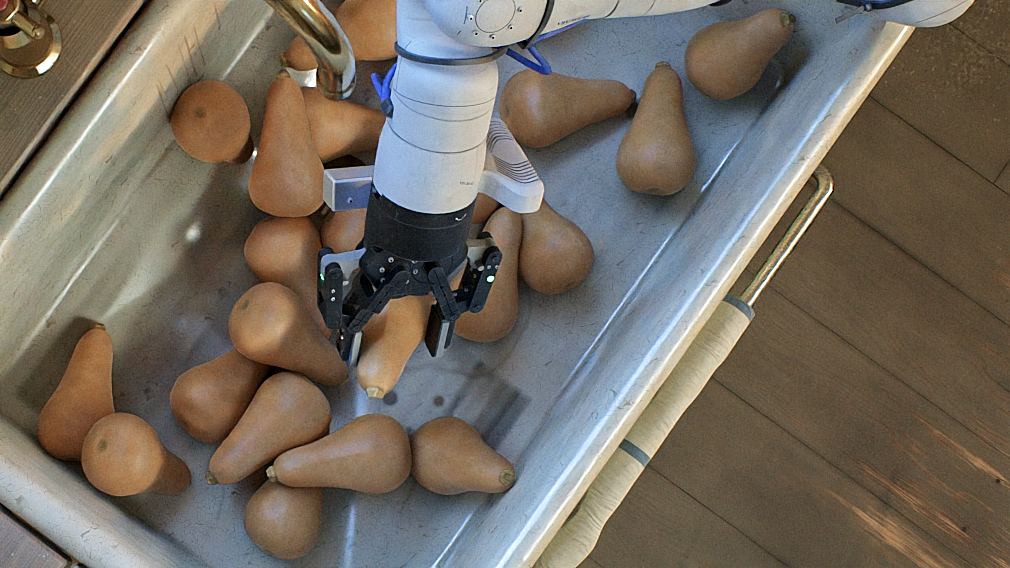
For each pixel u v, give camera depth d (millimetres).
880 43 1280
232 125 1440
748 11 1512
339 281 1256
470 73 1145
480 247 1286
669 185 1502
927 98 2197
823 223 2185
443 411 1541
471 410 1541
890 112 2195
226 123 1438
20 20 1169
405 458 1469
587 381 1440
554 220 1499
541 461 1366
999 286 2179
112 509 1441
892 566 2153
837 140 2193
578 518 1592
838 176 2190
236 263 1552
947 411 2167
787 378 2171
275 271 1493
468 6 1077
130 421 1445
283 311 1457
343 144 1512
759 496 2161
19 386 1545
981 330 2175
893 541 2156
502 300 1484
